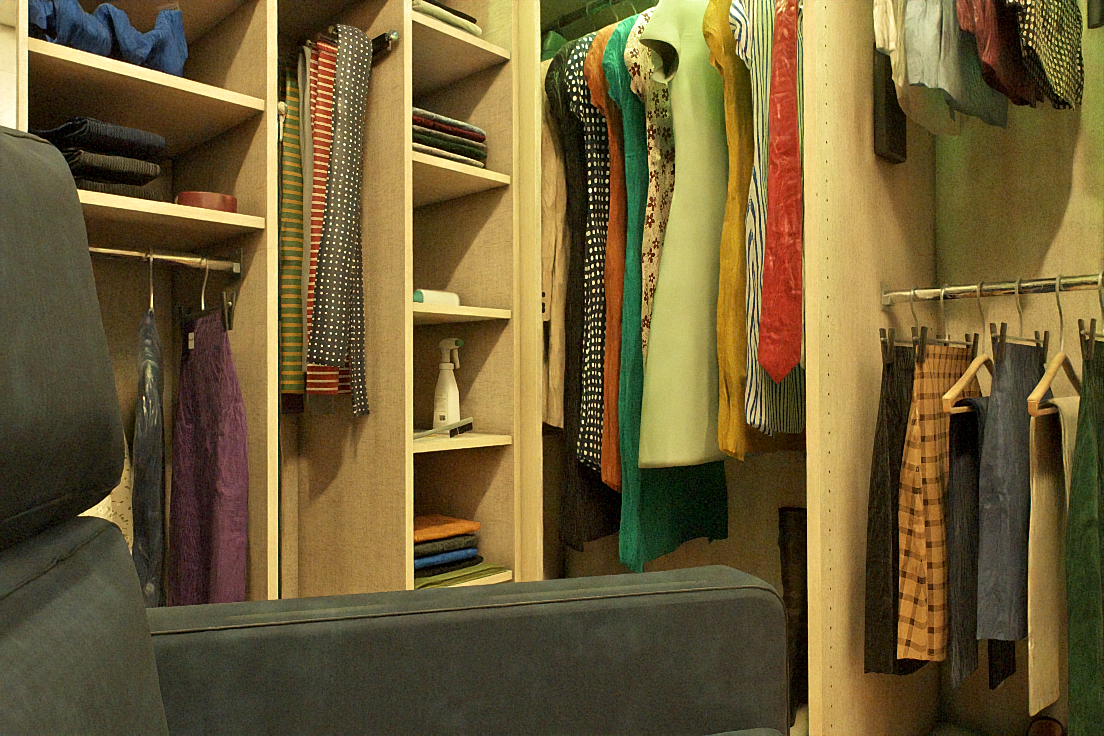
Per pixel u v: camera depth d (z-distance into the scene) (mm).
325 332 1430
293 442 1774
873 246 1405
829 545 1256
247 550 1337
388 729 723
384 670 723
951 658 1238
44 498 507
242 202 1355
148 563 1087
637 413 1638
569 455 1729
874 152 1411
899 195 1504
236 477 1173
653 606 791
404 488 1490
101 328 578
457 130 1650
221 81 1418
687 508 1786
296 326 1608
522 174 1709
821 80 1252
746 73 1508
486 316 1655
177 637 683
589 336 1728
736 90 1493
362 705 717
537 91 1688
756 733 742
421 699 731
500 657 750
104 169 1154
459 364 1745
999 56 1275
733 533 2003
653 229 1595
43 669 428
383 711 722
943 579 1273
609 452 1662
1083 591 1064
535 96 1684
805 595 1707
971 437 1326
